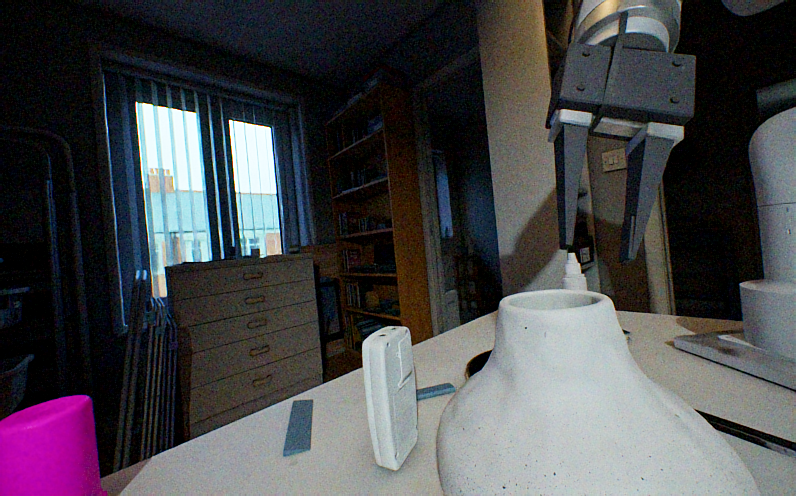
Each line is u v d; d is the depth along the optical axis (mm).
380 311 2216
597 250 1394
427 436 288
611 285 1362
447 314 2403
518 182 1236
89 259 1663
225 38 2067
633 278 1301
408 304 2043
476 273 3676
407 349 265
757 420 267
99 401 1652
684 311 2935
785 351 331
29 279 1461
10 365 1249
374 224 2407
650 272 1244
